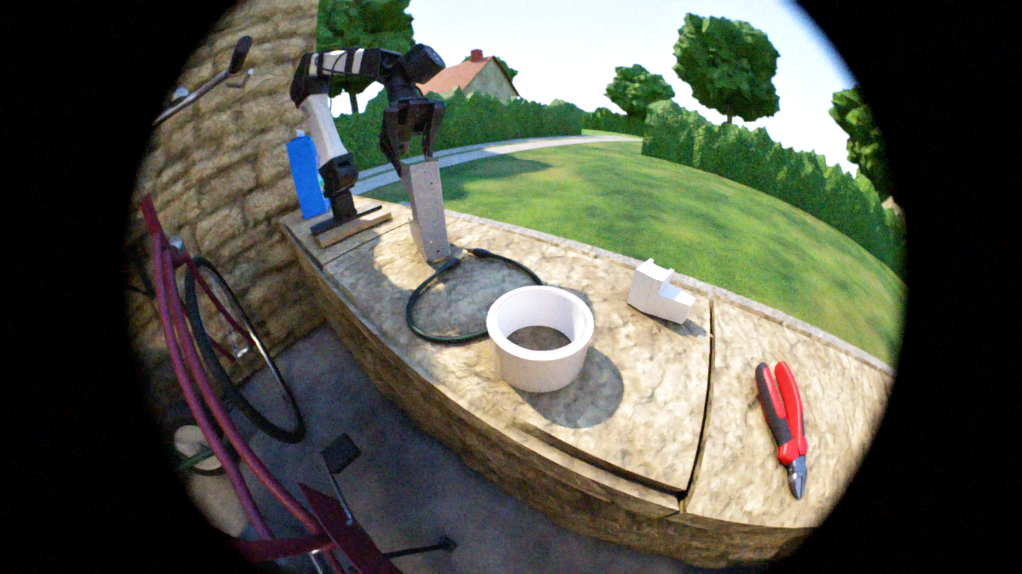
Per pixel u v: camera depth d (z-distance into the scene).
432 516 0.469
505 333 0.261
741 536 0.094
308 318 1.002
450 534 0.429
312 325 1.022
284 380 0.772
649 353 0.240
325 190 0.478
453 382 0.223
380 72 0.318
